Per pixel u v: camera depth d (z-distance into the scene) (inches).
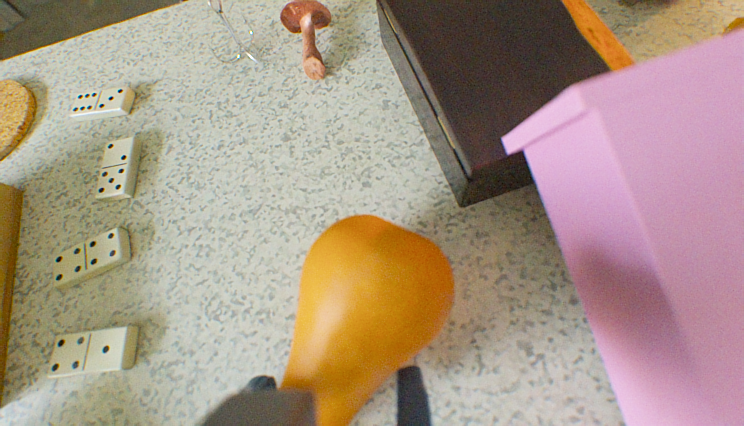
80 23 63.05
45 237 8.99
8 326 8.12
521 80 6.06
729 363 3.33
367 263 4.58
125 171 8.94
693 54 3.47
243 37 10.71
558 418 5.76
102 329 7.36
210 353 7.13
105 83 10.95
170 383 7.03
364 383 5.06
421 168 7.96
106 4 64.02
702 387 3.36
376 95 8.98
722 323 3.35
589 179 4.16
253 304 7.38
